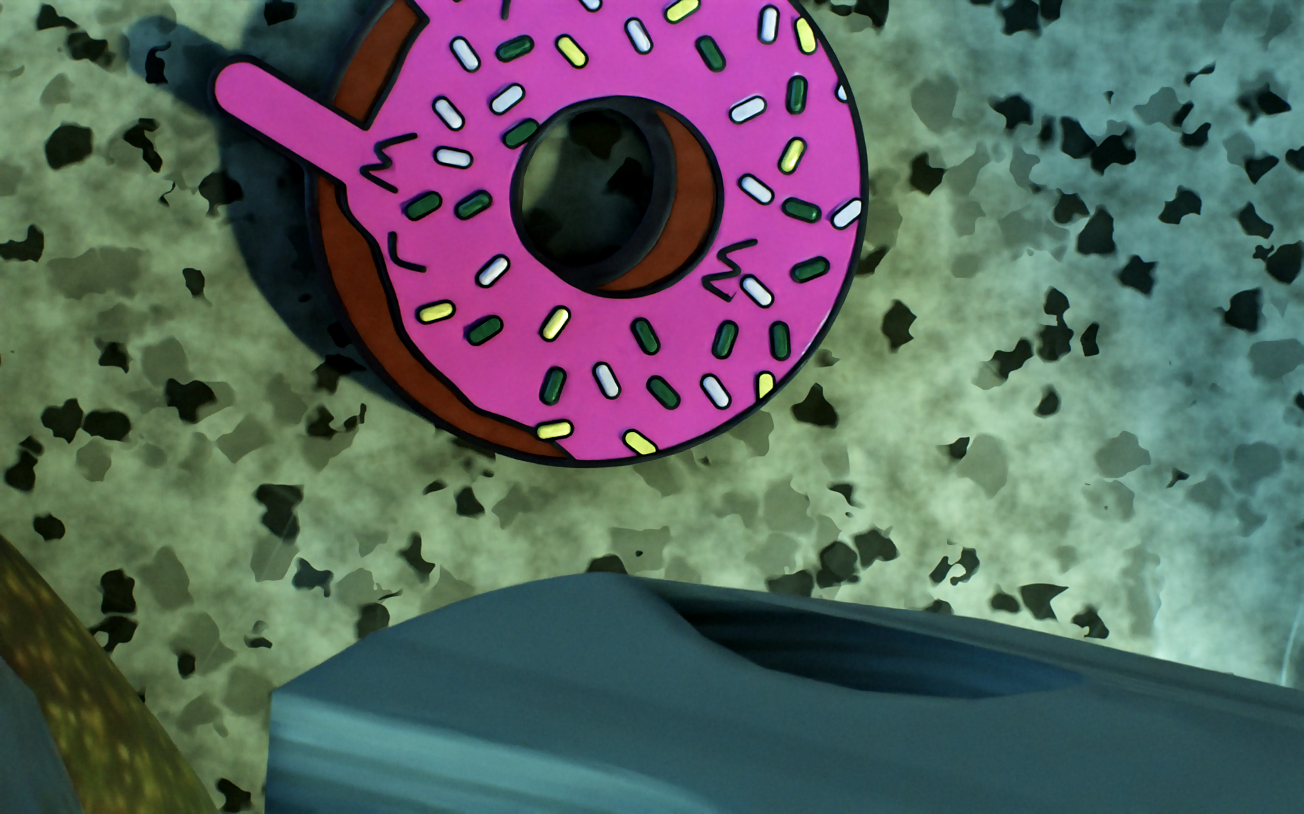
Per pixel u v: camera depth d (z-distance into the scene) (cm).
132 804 19.1
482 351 22.1
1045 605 22.6
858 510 22.6
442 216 22.2
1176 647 22.5
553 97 22.2
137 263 22.7
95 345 22.7
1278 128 22.6
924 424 22.6
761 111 22.1
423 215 22.2
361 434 22.7
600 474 22.6
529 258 22.1
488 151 22.2
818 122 22.1
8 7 22.7
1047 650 5.2
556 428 22.1
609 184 22.7
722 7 22.2
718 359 22.1
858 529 22.6
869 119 22.6
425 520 22.6
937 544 22.6
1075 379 22.6
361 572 22.6
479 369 22.1
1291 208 22.6
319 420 22.7
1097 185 22.6
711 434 22.1
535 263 22.1
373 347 22.2
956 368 22.6
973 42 22.6
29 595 19.1
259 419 22.7
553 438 22.1
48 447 22.7
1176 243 22.6
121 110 22.7
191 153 22.7
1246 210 22.6
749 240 22.1
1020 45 22.6
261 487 22.7
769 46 22.1
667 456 22.1
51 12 22.7
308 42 22.7
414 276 22.2
